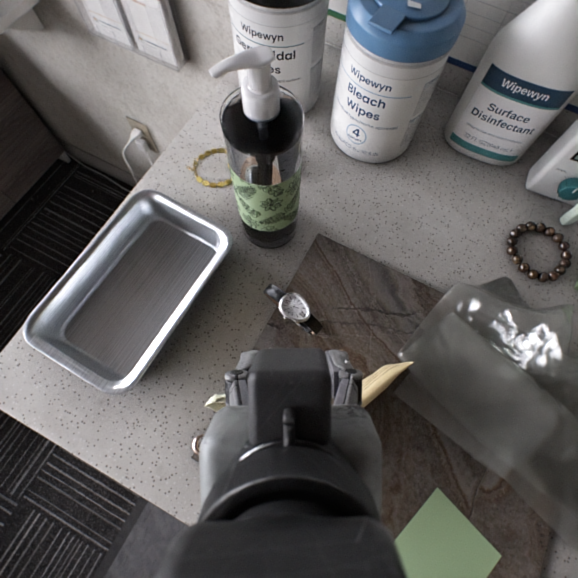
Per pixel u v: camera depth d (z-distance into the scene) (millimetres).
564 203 474
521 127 426
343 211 457
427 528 340
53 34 895
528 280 435
